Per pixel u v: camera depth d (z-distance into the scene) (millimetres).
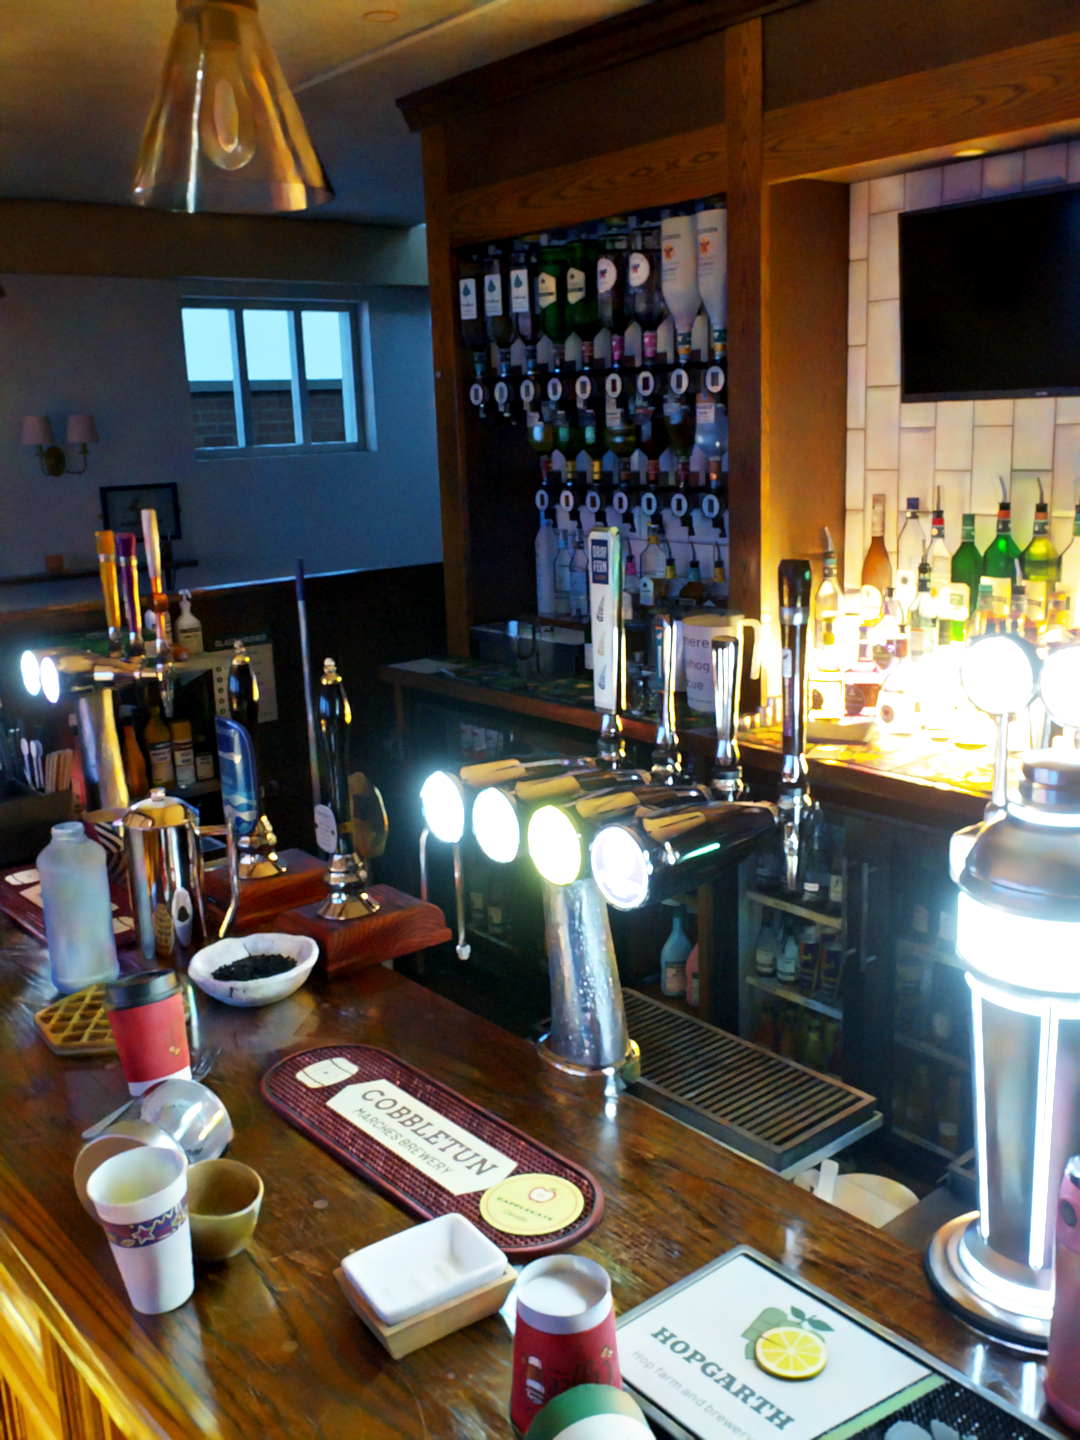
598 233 3600
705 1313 1059
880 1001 2823
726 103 3044
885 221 3139
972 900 1005
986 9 2535
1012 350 2890
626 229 3798
